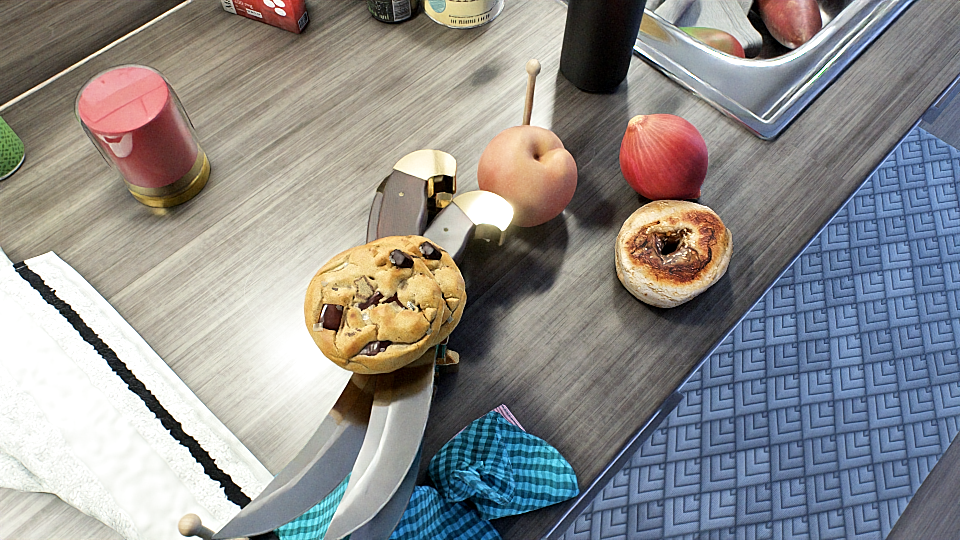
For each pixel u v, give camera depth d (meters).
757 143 0.658
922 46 0.722
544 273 0.589
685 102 0.681
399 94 0.680
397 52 0.707
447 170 0.537
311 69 0.694
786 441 1.442
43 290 0.555
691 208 0.580
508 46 0.713
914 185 1.755
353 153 0.646
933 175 1.770
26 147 0.643
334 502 0.474
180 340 0.555
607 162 0.645
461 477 0.460
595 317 0.570
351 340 0.407
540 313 0.571
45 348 0.530
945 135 1.840
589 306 0.575
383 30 0.721
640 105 0.678
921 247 1.669
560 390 0.540
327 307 0.416
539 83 0.690
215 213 0.612
